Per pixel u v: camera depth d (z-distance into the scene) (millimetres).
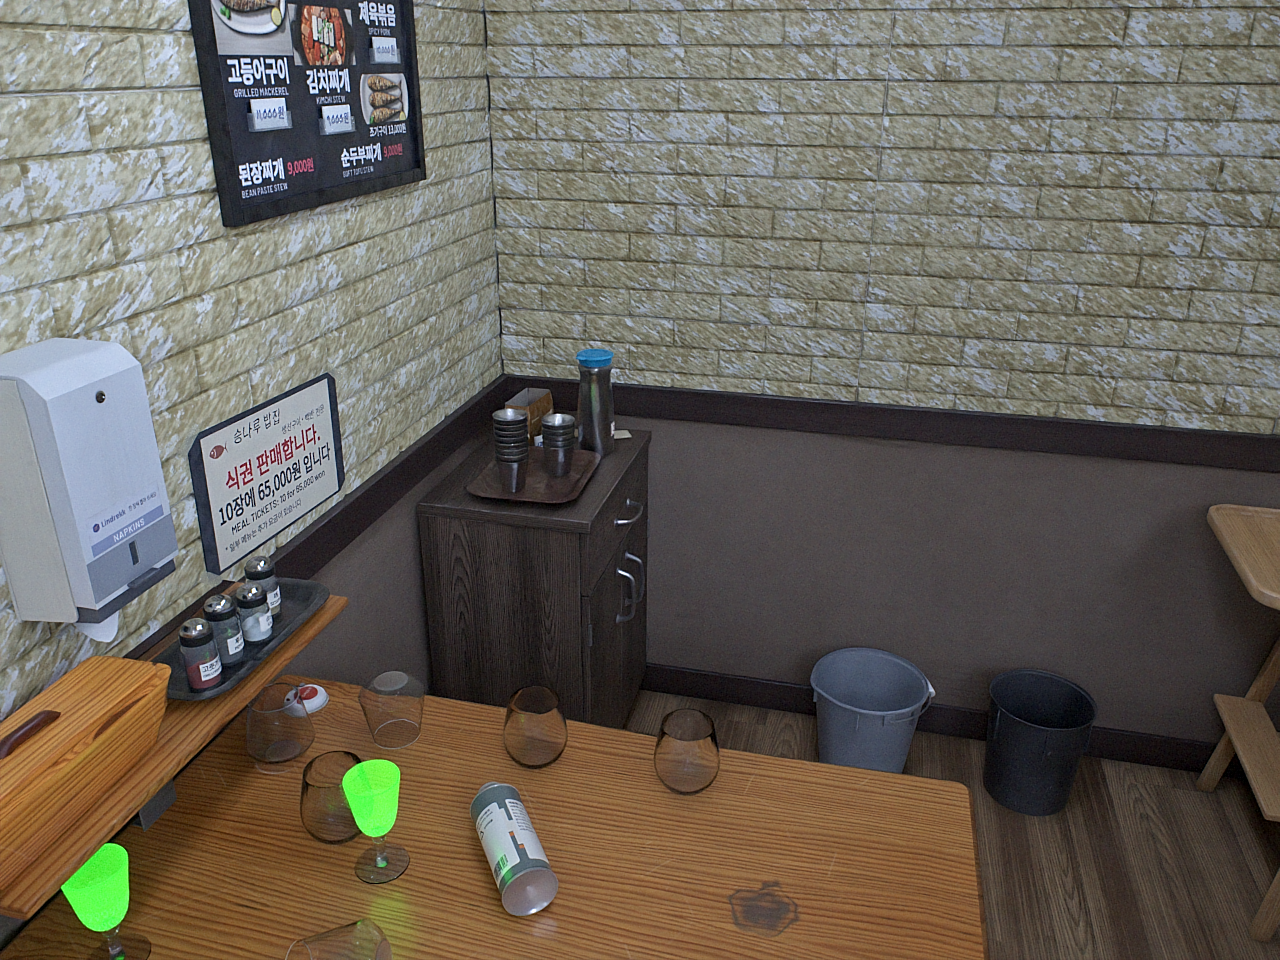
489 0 2198
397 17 1814
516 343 2501
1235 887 2145
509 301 2462
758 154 2187
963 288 2191
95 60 1156
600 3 2145
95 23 1153
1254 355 2108
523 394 2445
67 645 1203
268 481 1574
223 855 1240
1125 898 2115
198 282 1370
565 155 2290
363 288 1812
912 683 2466
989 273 2166
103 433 1071
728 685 2729
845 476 2426
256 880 1203
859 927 1142
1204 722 2447
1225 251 2039
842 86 2094
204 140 1364
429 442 2107
